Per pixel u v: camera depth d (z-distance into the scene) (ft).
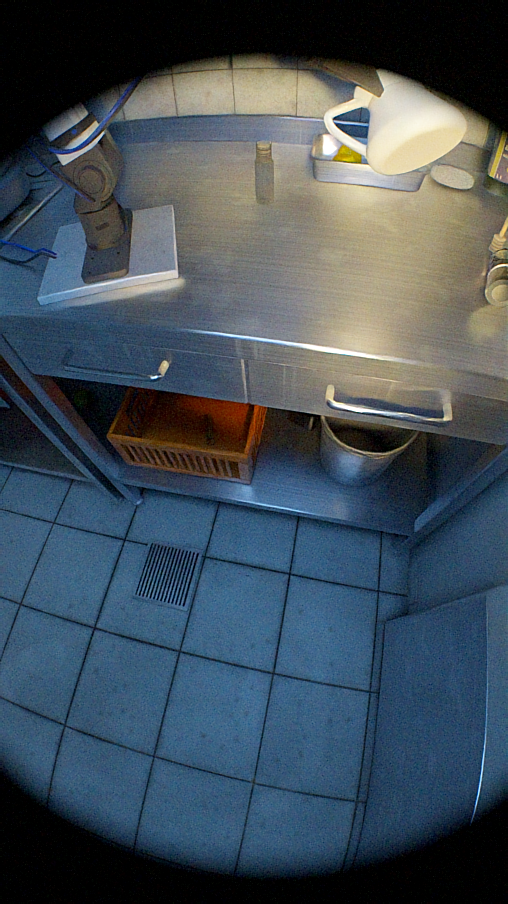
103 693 3.282
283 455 3.628
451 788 1.583
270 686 3.330
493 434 1.810
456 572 2.692
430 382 1.464
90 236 1.616
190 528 4.079
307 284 1.620
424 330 1.475
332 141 2.267
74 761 2.973
